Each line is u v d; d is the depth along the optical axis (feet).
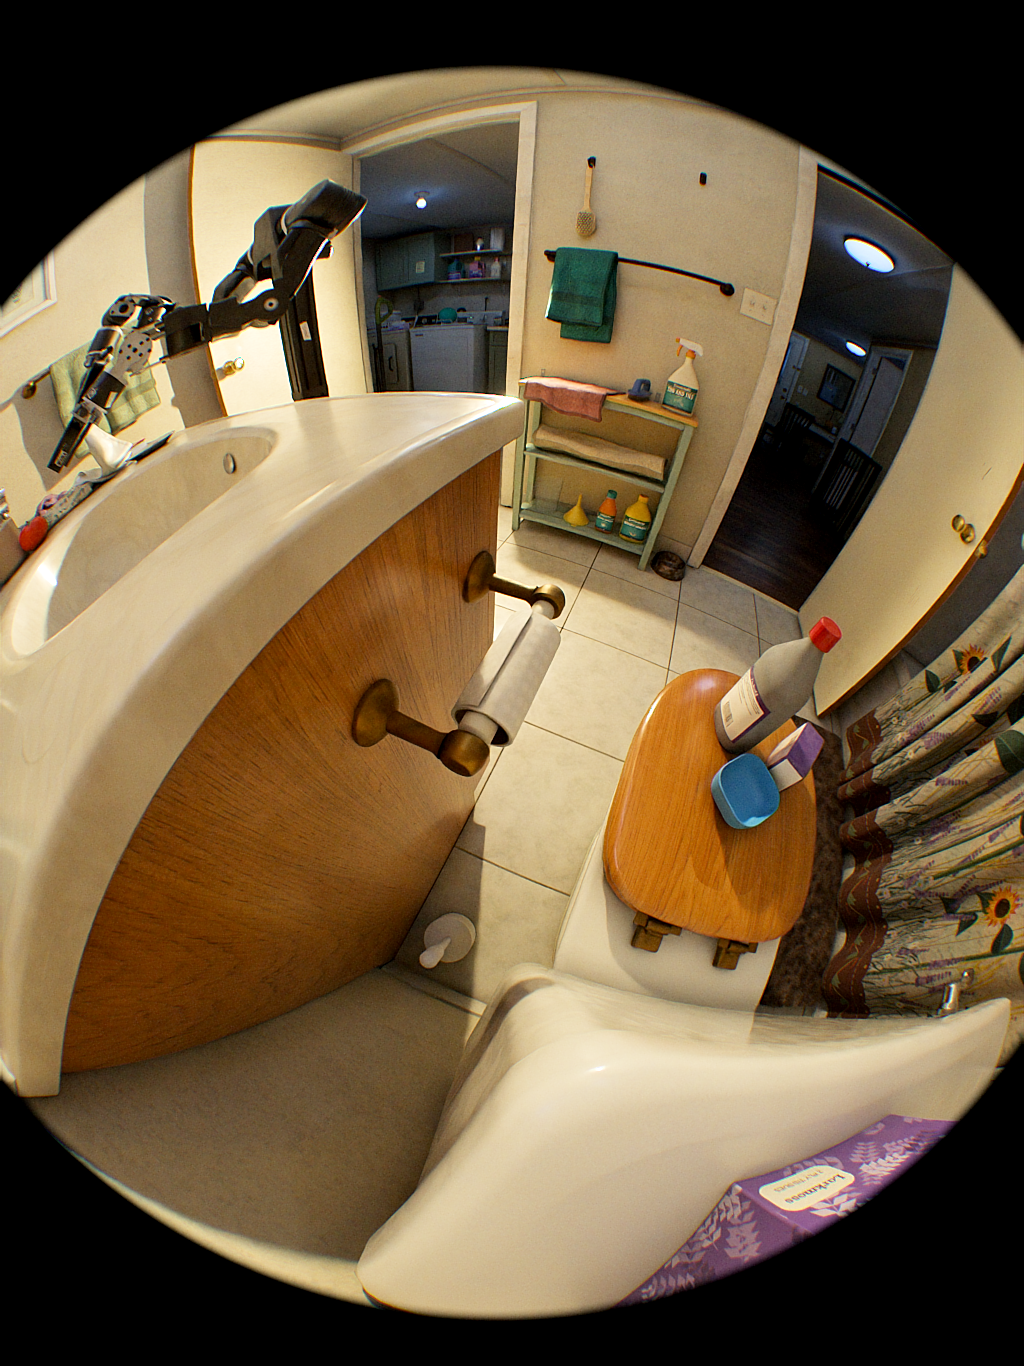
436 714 1.216
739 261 1.182
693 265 1.499
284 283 0.710
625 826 1.408
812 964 1.847
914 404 2.471
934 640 2.016
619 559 4.740
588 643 3.829
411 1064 0.855
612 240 1.575
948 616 1.729
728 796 1.450
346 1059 0.708
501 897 2.445
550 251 1.831
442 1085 0.773
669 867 1.299
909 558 1.908
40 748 0.183
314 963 0.892
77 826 0.171
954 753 1.337
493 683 0.805
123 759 0.229
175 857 0.346
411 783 1.231
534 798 2.892
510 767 3.037
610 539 4.511
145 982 0.257
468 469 0.684
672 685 1.830
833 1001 1.399
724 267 1.344
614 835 1.400
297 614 0.473
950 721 1.326
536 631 0.900
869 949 1.400
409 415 0.656
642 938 1.222
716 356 2.347
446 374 8.102
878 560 2.461
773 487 8.001
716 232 0.975
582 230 1.526
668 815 1.427
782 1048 0.206
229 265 1.073
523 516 4.761
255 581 0.340
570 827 2.761
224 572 0.319
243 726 0.439
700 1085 0.165
